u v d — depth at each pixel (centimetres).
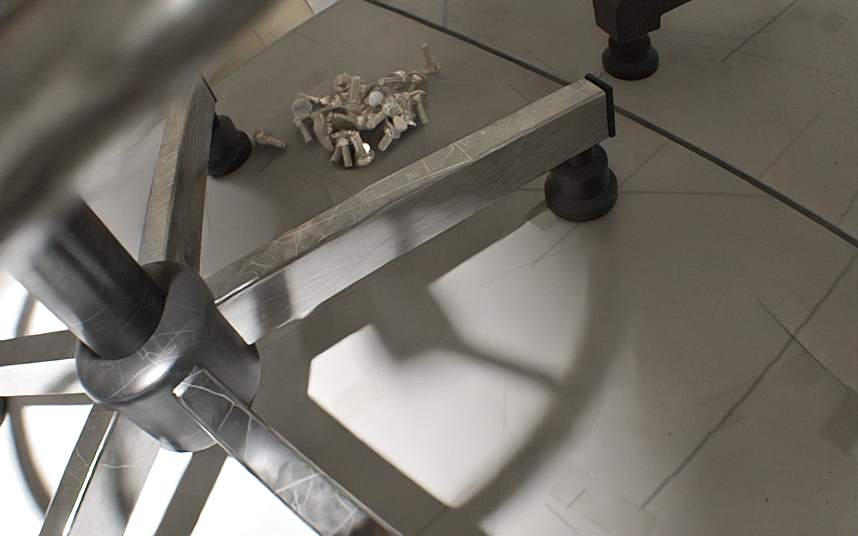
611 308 41.1
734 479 32.7
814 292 38.2
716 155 46.9
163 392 29.4
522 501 34.9
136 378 29.0
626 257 43.2
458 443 37.9
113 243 27.4
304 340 44.9
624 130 50.5
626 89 53.5
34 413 46.2
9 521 40.2
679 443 34.8
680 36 56.7
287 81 65.7
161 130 66.4
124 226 57.7
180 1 5.6
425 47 58.2
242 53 75.2
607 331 40.2
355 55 65.6
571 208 44.8
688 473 33.6
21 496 41.5
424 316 43.9
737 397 35.5
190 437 32.6
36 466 42.9
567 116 39.0
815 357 35.7
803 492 31.1
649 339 39.2
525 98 55.3
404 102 54.8
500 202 48.6
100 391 29.2
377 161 54.4
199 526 37.7
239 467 39.8
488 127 38.6
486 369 40.5
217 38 6.3
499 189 39.7
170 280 32.0
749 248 41.4
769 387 35.4
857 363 34.6
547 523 33.8
